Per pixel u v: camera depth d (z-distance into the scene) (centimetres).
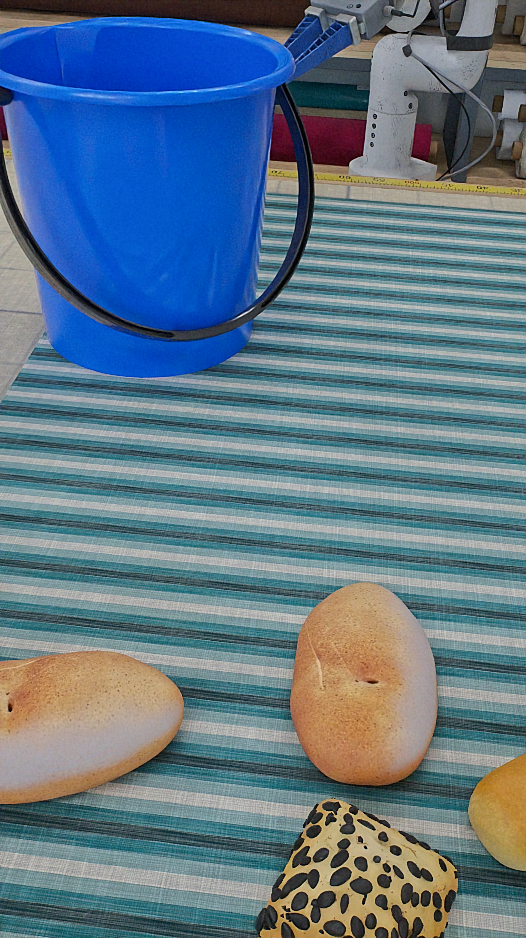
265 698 55.9
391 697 51.1
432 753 53.1
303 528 68.7
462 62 135.9
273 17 248.5
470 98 238.1
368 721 49.9
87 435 77.2
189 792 50.5
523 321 96.9
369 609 56.2
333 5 109.3
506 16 250.4
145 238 75.5
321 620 56.0
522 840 45.5
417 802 50.5
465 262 108.4
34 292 98.1
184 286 79.5
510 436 79.5
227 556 65.9
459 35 135.9
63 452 75.2
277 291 86.0
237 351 89.2
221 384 84.5
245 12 248.0
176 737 53.3
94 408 80.5
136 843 48.0
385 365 88.4
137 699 50.8
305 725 50.6
